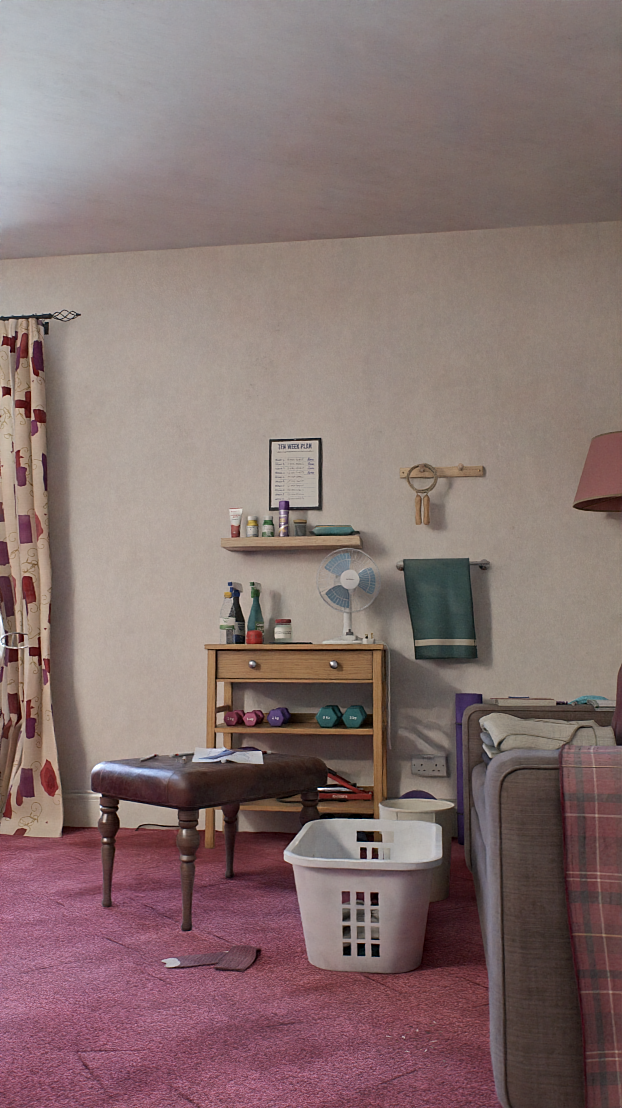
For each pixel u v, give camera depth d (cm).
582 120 331.1
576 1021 133.5
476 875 249.1
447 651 388.5
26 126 335.4
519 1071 134.2
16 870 327.9
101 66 301.2
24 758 396.3
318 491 411.6
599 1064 130.5
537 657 391.5
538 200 389.1
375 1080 165.5
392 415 412.0
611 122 332.3
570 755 142.1
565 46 291.0
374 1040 182.8
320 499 411.1
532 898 136.3
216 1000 204.0
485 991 209.7
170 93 315.6
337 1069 169.9
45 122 332.8
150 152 352.5
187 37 287.1
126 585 420.6
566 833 135.7
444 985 213.5
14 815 398.9
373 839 384.6
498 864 138.8
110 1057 174.9
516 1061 134.6
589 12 275.7
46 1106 155.8
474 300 412.5
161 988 211.3
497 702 297.7
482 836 217.7
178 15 277.2
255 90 313.9
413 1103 157.0
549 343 405.6
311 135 340.9
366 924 221.4
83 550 425.4
